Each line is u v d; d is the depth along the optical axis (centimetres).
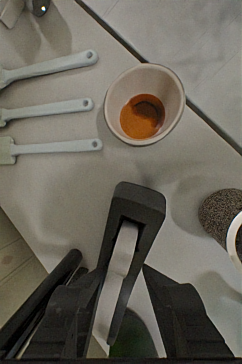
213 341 5.7
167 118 11.9
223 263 14.6
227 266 14.6
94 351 19.4
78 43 17.3
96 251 18.4
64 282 14.6
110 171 17.2
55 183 19.4
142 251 12.3
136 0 18.0
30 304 11.3
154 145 15.7
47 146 18.5
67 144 17.7
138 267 13.1
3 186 22.0
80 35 17.2
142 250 12.2
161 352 17.0
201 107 16.9
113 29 19.1
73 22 17.3
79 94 17.7
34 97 19.5
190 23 16.6
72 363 5.2
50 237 20.2
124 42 19.2
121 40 19.4
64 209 19.3
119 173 17.0
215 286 15.0
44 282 13.5
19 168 20.9
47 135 19.3
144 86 12.1
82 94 17.6
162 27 17.4
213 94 16.5
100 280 12.3
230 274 14.5
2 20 18.4
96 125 17.3
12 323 9.9
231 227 9.1
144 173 16.2
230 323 14.8
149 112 12.9
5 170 21.7
